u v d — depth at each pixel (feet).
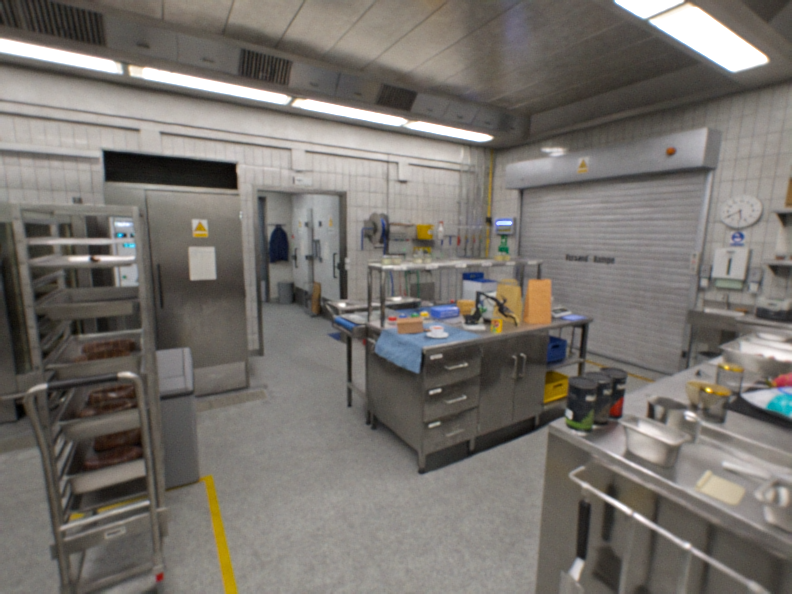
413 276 19.682
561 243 18.043
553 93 15.164
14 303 10.280
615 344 16.196
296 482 8.047
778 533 2.975
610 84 14.178
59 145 11.921
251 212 15.143
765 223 12.050
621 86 14.349
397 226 18.763
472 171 20.655
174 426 7.611
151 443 5.997
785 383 4.968
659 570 3.707
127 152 10.329
